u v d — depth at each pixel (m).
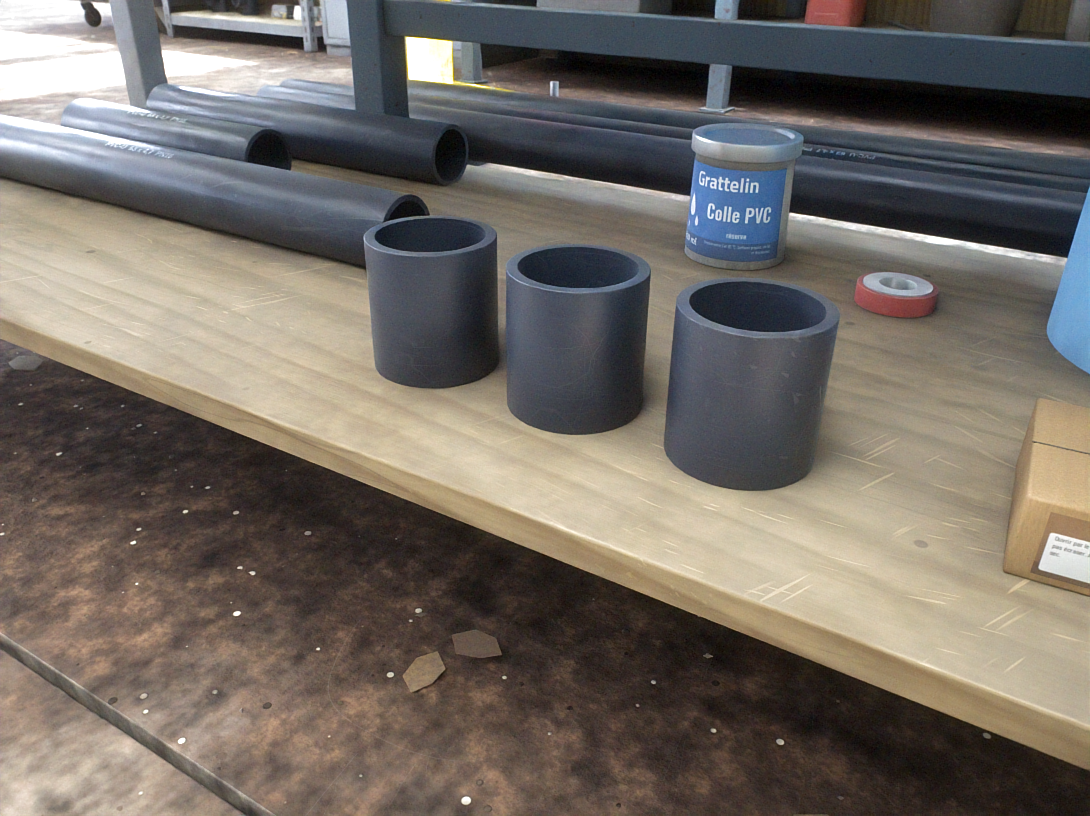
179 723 0.612
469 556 0.776
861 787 0.572
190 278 0.688
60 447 0.928
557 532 0.412
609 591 0.737
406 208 0.714
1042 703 0.320
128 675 0.650
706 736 0.607
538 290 0.451
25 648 0.674
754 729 0.613
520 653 0.674
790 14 2.980
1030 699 0.322
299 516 0.825
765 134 0.716
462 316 0.514
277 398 0.518
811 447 0.443
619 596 0.732
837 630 0.353
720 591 0.375
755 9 3.132
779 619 0.364
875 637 0.349
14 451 0.920
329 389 0.528
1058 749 0.321
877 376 0.551
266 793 0.564
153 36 1.197
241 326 0.608
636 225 0.821
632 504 0.427
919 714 0.626
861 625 0.355
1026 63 0.755
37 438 0.943
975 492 0.439
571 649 0.678
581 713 0.623
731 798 0.564
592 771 0.581
